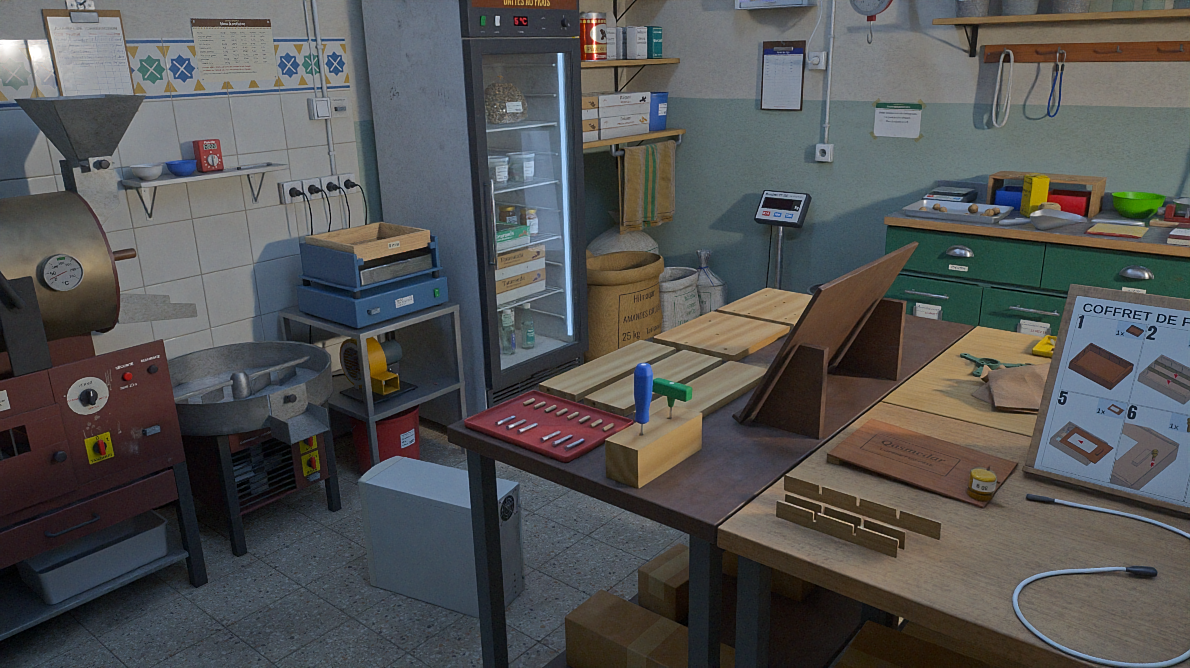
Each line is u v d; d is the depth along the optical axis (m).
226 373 3.199
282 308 3.428
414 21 3.238
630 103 4.317
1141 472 1.364
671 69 4.615
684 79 4.580
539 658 2.350
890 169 4.007
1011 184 3.695
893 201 4.037
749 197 4.511
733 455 1.559
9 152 2.625
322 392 2.921
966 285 3.355
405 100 3.382
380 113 3.499
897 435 1.586
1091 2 3.349
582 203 3.711
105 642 2.455
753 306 2.381
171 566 2.816
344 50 3.435
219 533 3.005
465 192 3.297
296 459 2.961
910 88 3.859
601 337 4.008
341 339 3.667
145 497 2.514
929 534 1.272
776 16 4.170
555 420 1.714
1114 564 1.210
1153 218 3.202
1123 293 1.434
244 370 3.226
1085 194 3.457
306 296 3.229
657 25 4.602
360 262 3.036
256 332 3.360
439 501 2.451
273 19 3.194
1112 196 3.453
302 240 3.442
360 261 3.035
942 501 1.386
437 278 3.316
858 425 1.669
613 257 4.267
